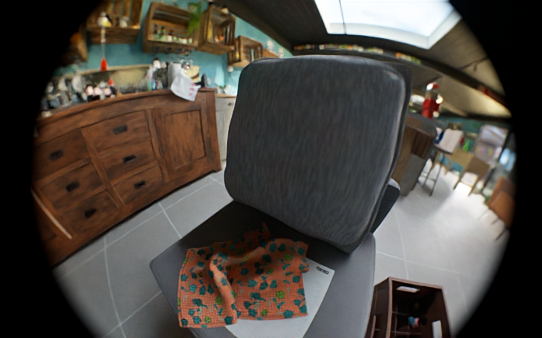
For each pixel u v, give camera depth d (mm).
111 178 471
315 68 201
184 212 838
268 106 256
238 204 441
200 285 190
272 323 145
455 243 413
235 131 323
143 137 632
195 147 1080
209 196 1036
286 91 231
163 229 664
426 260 428
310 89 209
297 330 132
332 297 186
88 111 239
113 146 452
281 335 124
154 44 501
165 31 570
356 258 264
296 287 212
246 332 126
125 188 575
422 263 424
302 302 181
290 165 253
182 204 908
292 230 357
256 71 276
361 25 1149
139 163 652
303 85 214
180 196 989
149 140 681
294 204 269
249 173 316
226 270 224
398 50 1210
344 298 179
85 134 259
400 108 159
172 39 573
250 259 244
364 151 191
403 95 151
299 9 1024
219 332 117
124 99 417
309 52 2647
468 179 1941
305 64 210
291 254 258
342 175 213
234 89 1725
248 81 291
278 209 301
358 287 195
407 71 142
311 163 233
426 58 918
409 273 407
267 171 284
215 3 704
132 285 288
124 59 426
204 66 1166
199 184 1177
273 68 246
